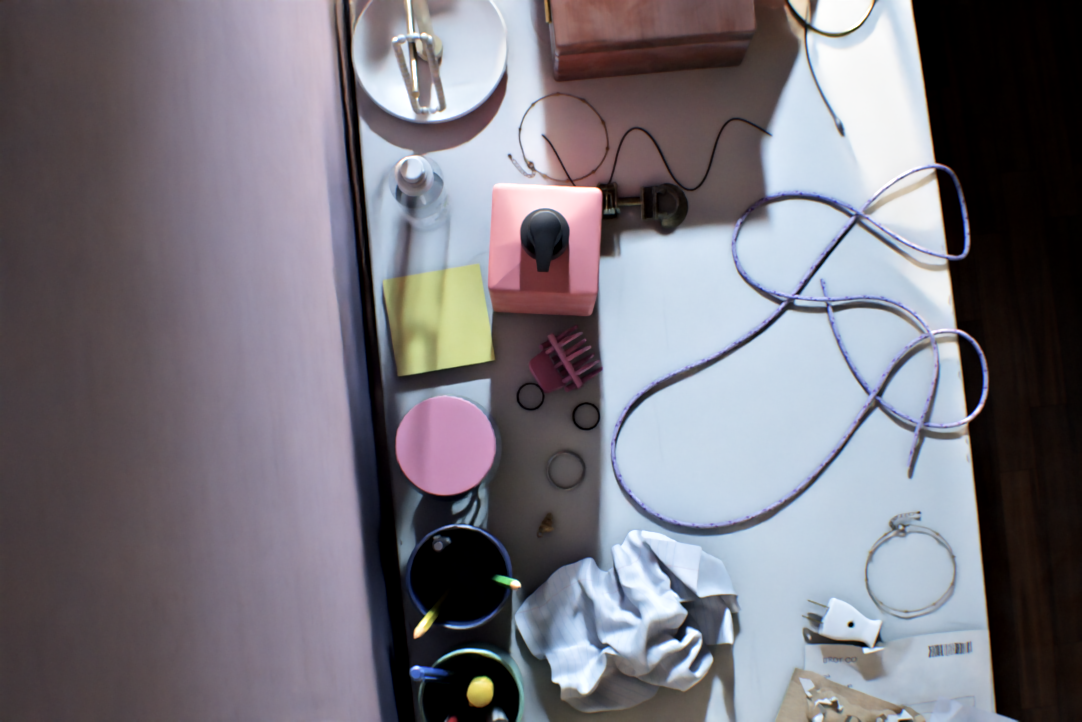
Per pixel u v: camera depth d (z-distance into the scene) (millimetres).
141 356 544
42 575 406
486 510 1277
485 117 1303
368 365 1356
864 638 1255
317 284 1060
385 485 1399
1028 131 2056
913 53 1308
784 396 1285
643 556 1262
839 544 1276
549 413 1284
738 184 1299
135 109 567
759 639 1270
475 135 1301
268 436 799
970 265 2041
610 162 1300
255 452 756
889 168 1300
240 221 776
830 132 1303
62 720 407
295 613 823
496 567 1270
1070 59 2064
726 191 1298
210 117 718
